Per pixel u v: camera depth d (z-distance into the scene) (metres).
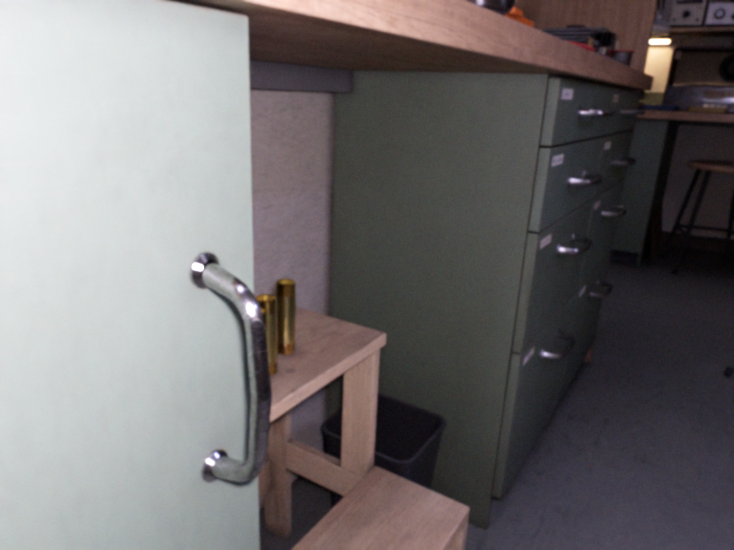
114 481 0.284
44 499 0.252
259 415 0.304
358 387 0.869
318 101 1.030
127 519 0.296
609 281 2.694
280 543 1.055
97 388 0.264
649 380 1.742
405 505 0.827
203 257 0.300
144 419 0.292
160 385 0.297
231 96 0.298
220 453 0.344
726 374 1.784
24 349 0.231
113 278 0.260
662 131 2.708
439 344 1.062
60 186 0.230
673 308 2.371
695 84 3.144
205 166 0.293
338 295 1.167
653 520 1.155
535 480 1.261
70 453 0.259
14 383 0.230
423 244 1.028
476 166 0.937
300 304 1.111
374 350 0.813
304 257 1.090
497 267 0.960
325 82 0.957
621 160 1.372
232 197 0.314
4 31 0.201
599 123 1.153
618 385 1.703
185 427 0.319
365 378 0.857
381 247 1.080
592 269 1.462
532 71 0.792
